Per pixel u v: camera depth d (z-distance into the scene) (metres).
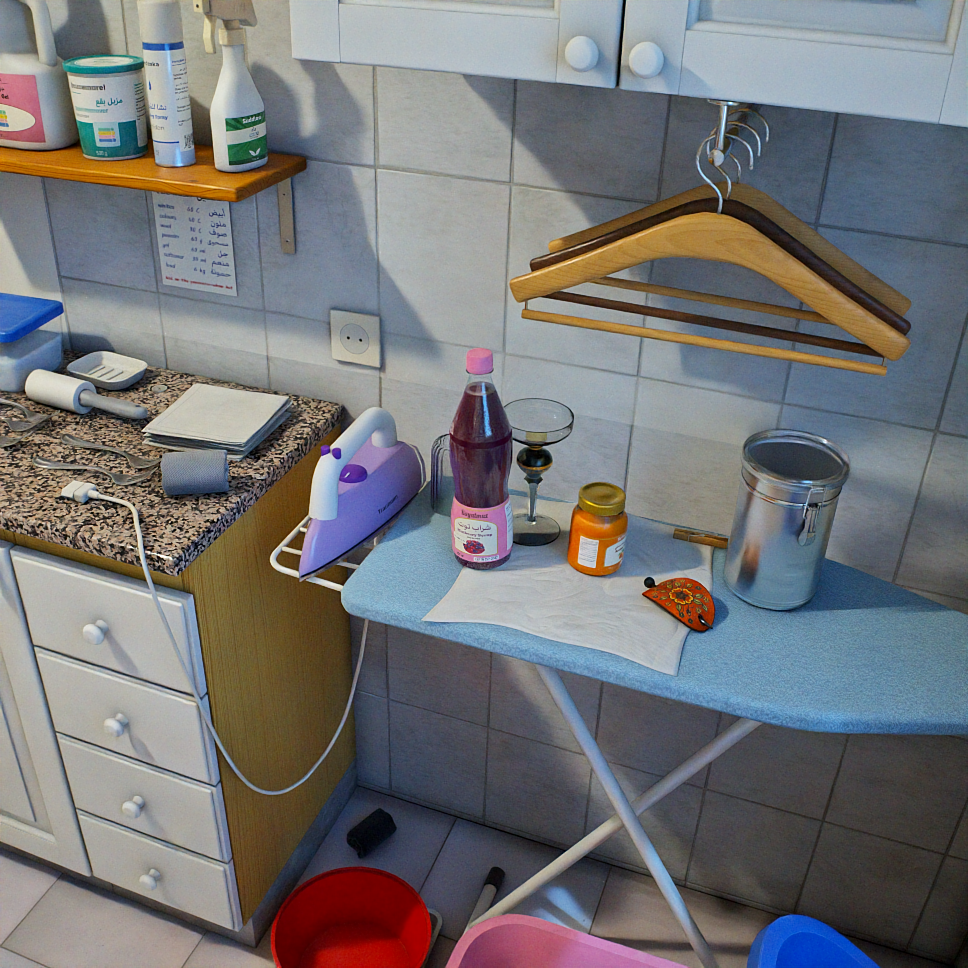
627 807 1.457
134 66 1.401
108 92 1.395
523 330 1.502
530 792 1.957
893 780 1.649
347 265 1.554
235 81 1.353
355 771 2.094
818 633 1.236
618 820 1.554
